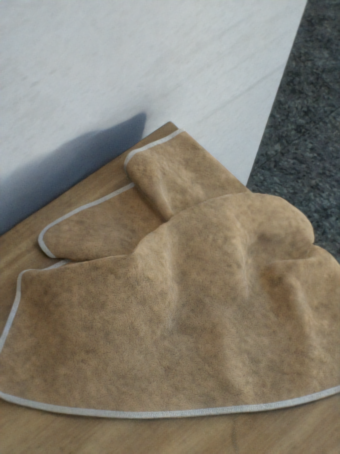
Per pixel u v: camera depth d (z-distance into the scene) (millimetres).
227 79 1000
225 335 797
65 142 848
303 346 799
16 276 813
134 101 887
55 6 698
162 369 783
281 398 781
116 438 753
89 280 771
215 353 790
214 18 886
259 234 846
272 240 853
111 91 843
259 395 780
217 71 969
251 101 1087
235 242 820
